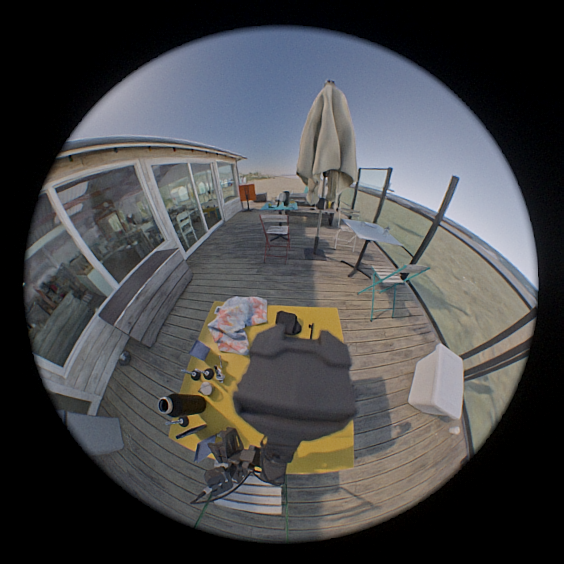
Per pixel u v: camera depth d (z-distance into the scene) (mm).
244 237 2934
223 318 552
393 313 1298
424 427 400
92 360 492
